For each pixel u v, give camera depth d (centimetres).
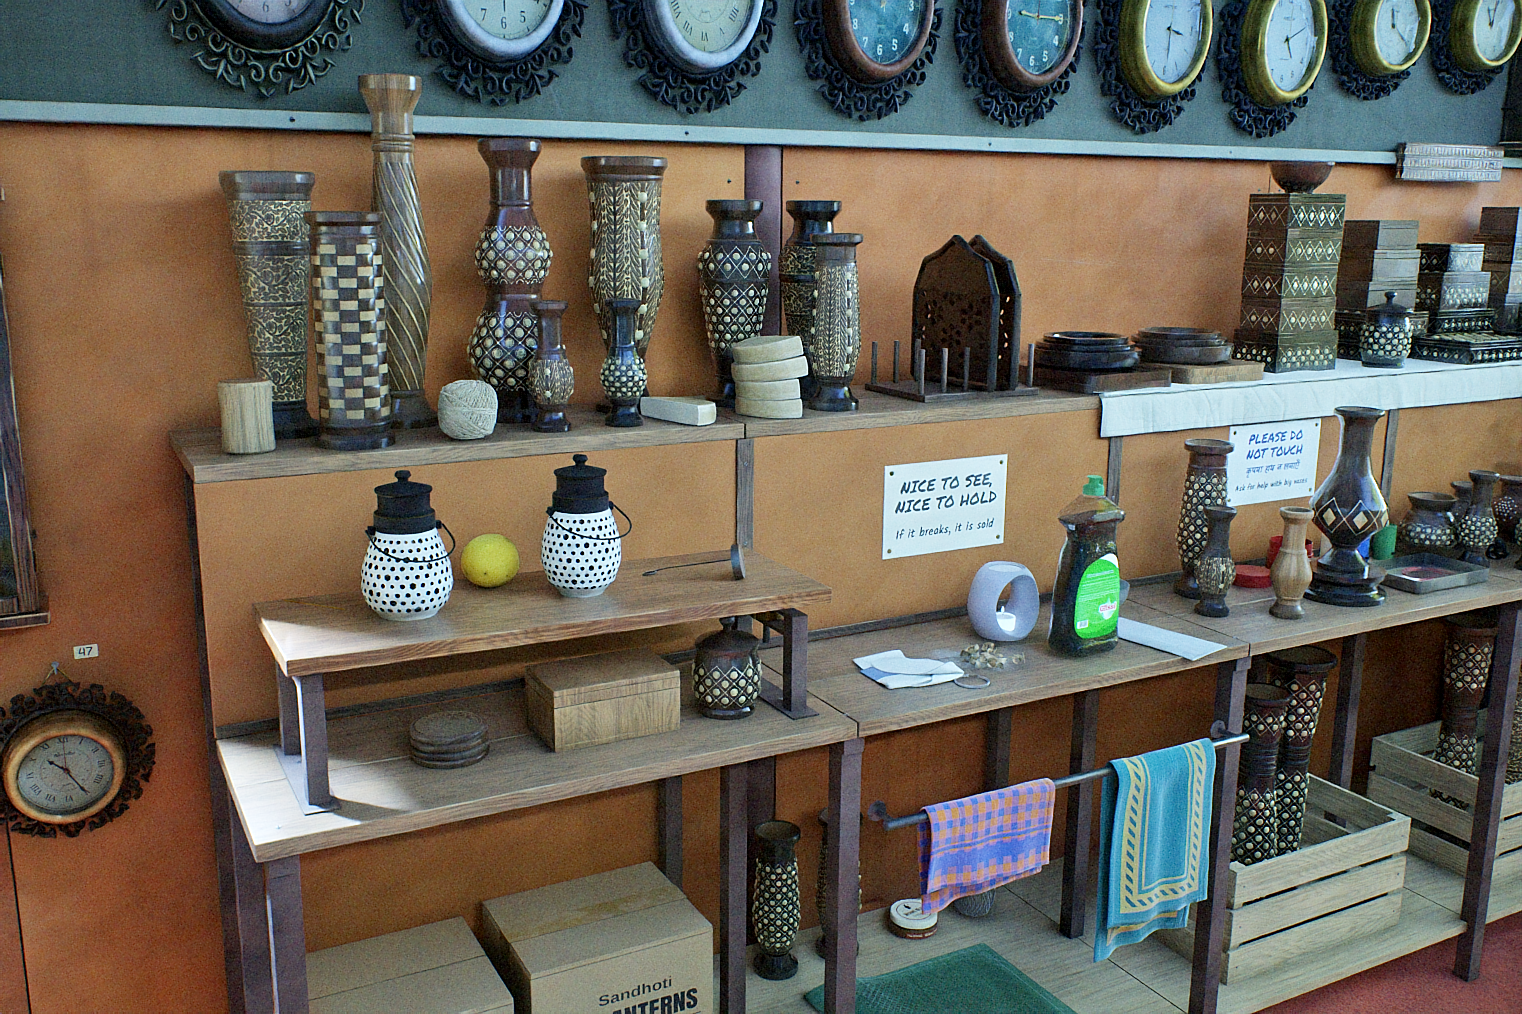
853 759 178.8
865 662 198.0
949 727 267.4
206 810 201.4
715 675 174.7
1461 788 275.4
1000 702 187.3
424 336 189.9
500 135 199.6
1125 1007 231.3
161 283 184.6
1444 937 256.7
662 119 212.6
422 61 193.8
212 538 164.5
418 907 220.7
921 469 213.1
